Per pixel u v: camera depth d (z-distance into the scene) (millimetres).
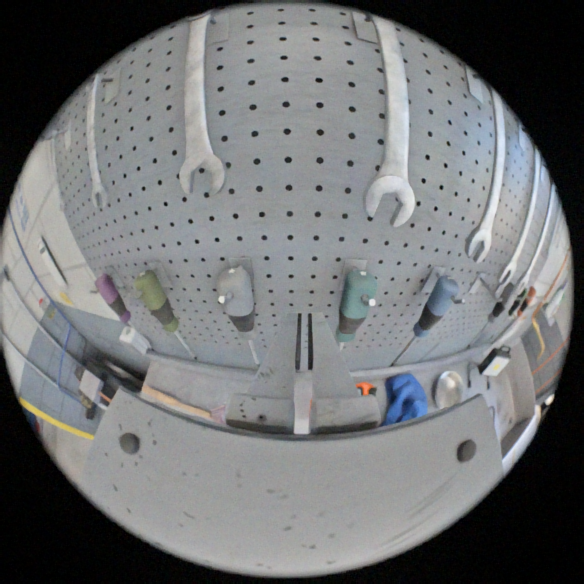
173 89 62
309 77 67
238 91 77
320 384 56
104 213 144
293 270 207
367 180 129
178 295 252
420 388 441
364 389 344
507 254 134
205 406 455
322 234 172
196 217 163
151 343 472
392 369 460
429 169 105
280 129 104
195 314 283
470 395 352
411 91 54
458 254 163
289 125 101
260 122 100
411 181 120
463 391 349
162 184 133
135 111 66
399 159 80
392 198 136
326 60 51
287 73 65
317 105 86
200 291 241
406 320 266
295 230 171
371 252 181
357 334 297
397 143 72
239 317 194
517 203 71
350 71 56
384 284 212
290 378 59
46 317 407
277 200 150
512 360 479
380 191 97
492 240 131
